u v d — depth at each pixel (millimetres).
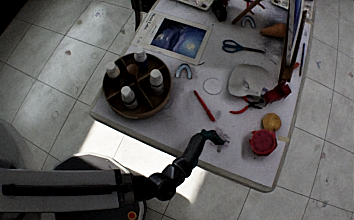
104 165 1351
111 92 948
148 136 917
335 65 1918
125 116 904
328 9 2157
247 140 920
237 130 932
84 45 1914
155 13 1114
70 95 1762
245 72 996
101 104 955
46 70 1833
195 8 1130
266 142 844
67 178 508
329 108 1775
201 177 1589
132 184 605
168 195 662
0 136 569
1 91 1762
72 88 1782
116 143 1651
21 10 2074
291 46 847
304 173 1600
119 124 930
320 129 1714
